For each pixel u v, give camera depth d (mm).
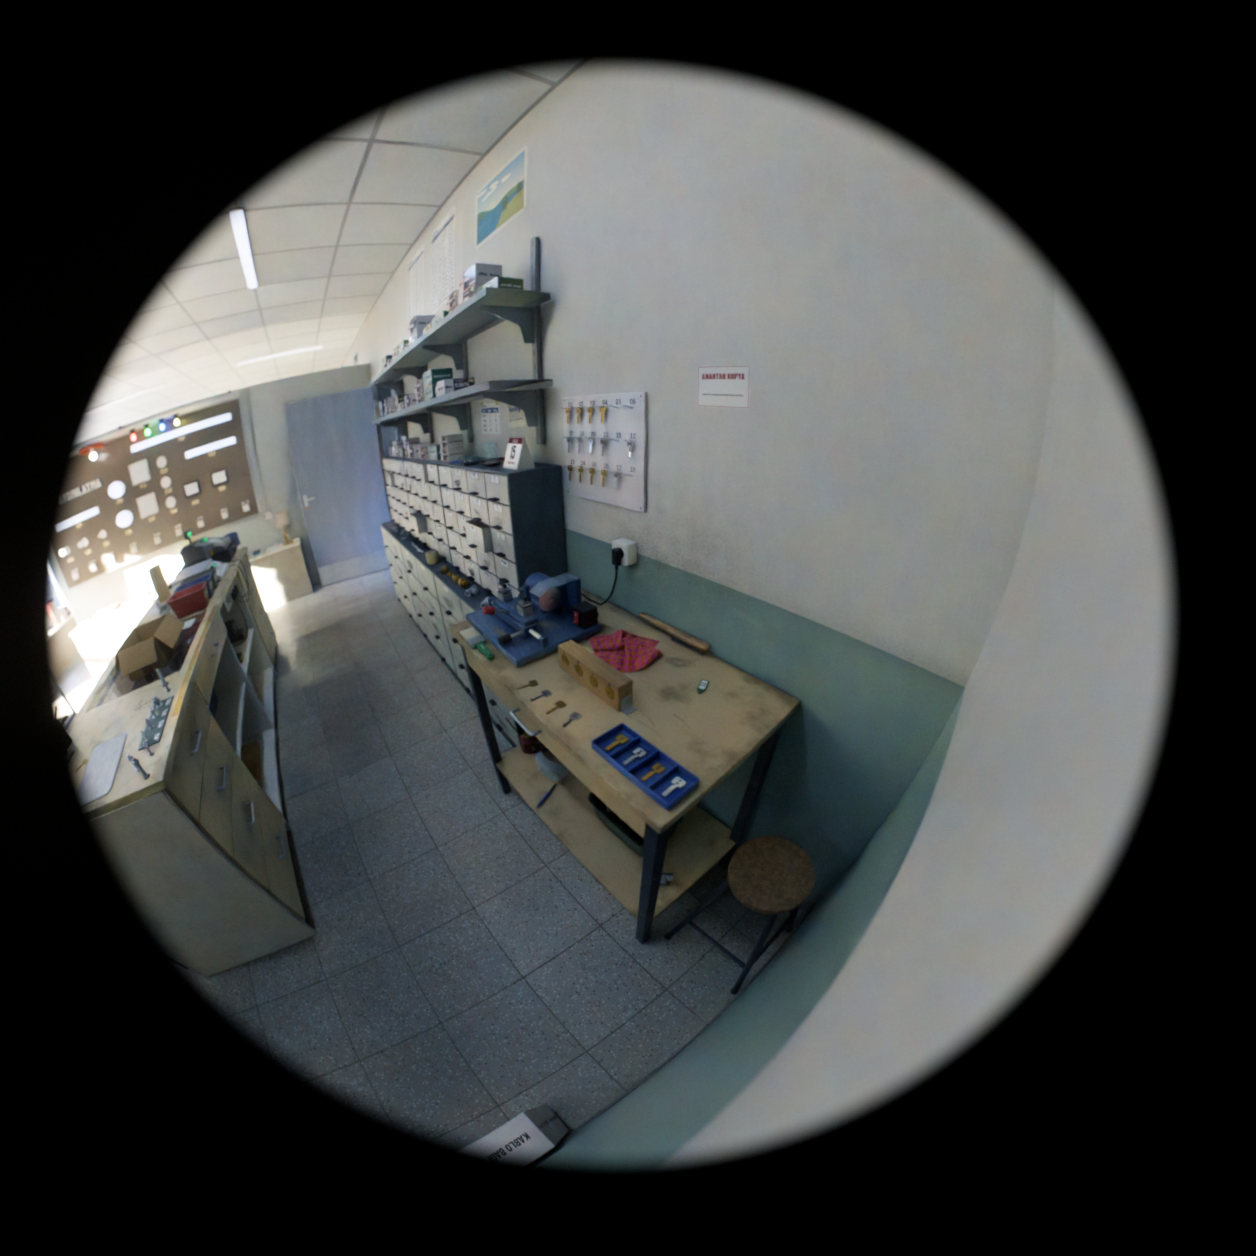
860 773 869
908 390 539
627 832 1316
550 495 1424
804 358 663
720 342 786
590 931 1155
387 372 2214
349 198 1082
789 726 1014
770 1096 131
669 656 1147
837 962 293
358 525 3868
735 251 647
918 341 483
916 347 491
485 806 1645
